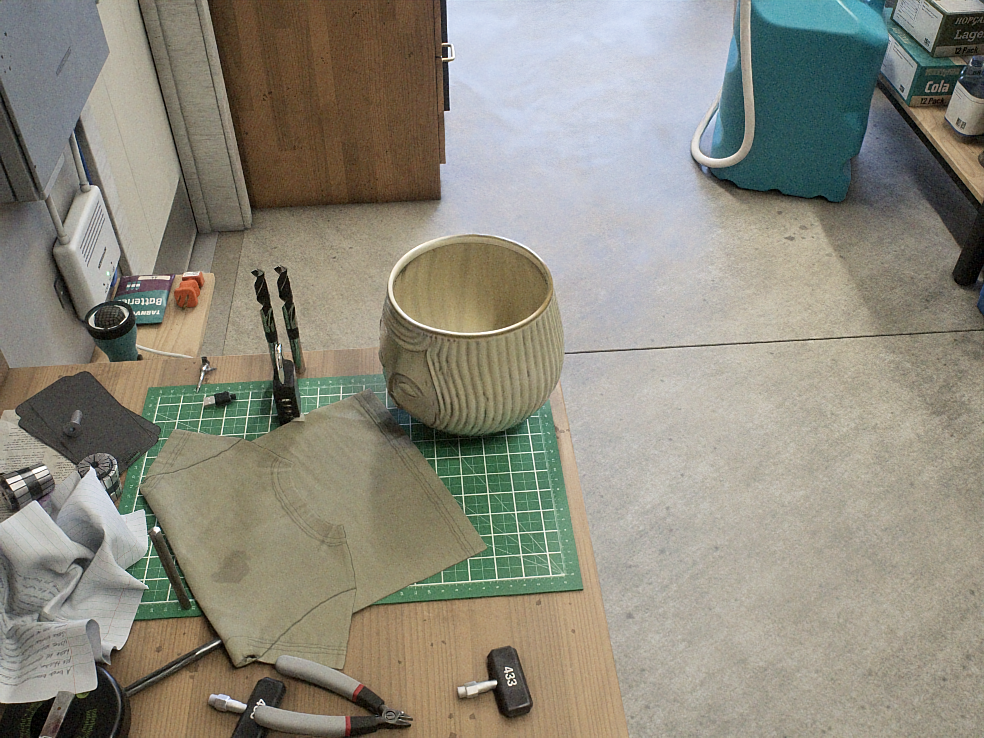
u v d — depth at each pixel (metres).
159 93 2.373
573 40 3.620
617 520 1.971
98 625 0.775
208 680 0.795
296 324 1.015
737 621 1.797
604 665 0.805
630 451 2.109
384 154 2.707
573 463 0.969
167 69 2.343
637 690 1.696
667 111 3.220
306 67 2.500
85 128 1.411
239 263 2.607
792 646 1.758
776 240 2.683
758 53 2.572
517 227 2.727
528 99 3.279
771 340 2.376
